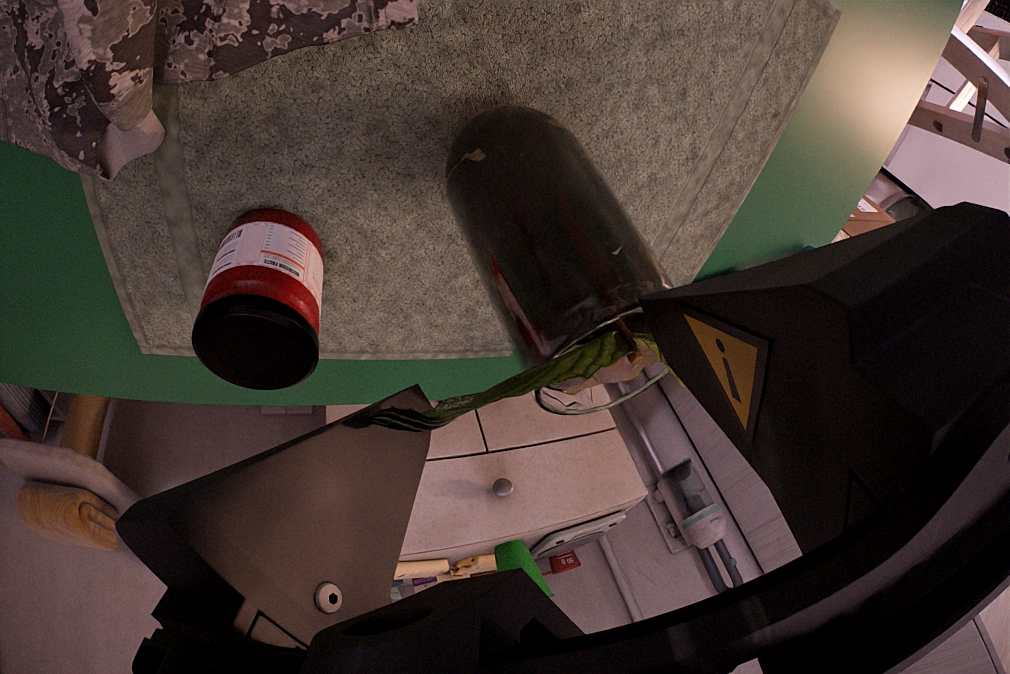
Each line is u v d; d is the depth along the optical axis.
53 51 0.084
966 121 0.612
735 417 0.064
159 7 0.108
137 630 0.342
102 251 0.164
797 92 0.269
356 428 0.081
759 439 0.057
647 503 1.008
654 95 0.237
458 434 0.625
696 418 1.192
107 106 0.100
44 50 0.080
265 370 0.171
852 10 0.231
